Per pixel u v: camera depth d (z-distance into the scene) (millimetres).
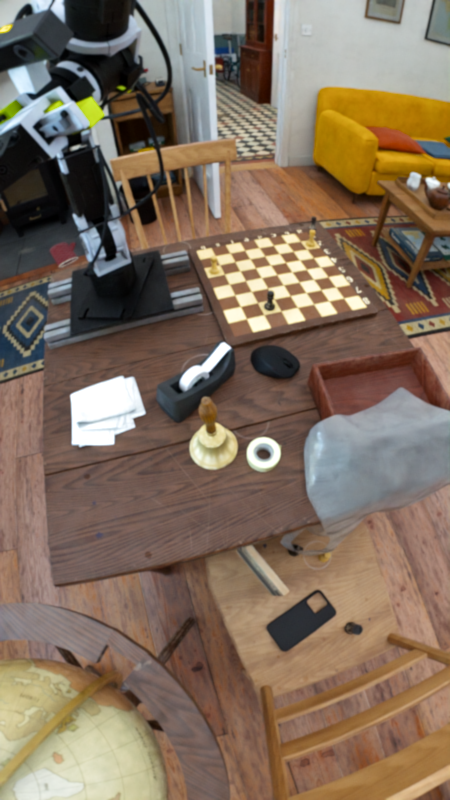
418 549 1170
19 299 1922
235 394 663
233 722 900
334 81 2115
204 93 1593
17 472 1367
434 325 1726
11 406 1537
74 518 549
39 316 1830
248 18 3416
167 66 301
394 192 1650
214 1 4029
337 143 2156
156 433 626
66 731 268
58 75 213
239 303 766
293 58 1911
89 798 216
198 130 1994
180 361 706
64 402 665
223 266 836
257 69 3628
